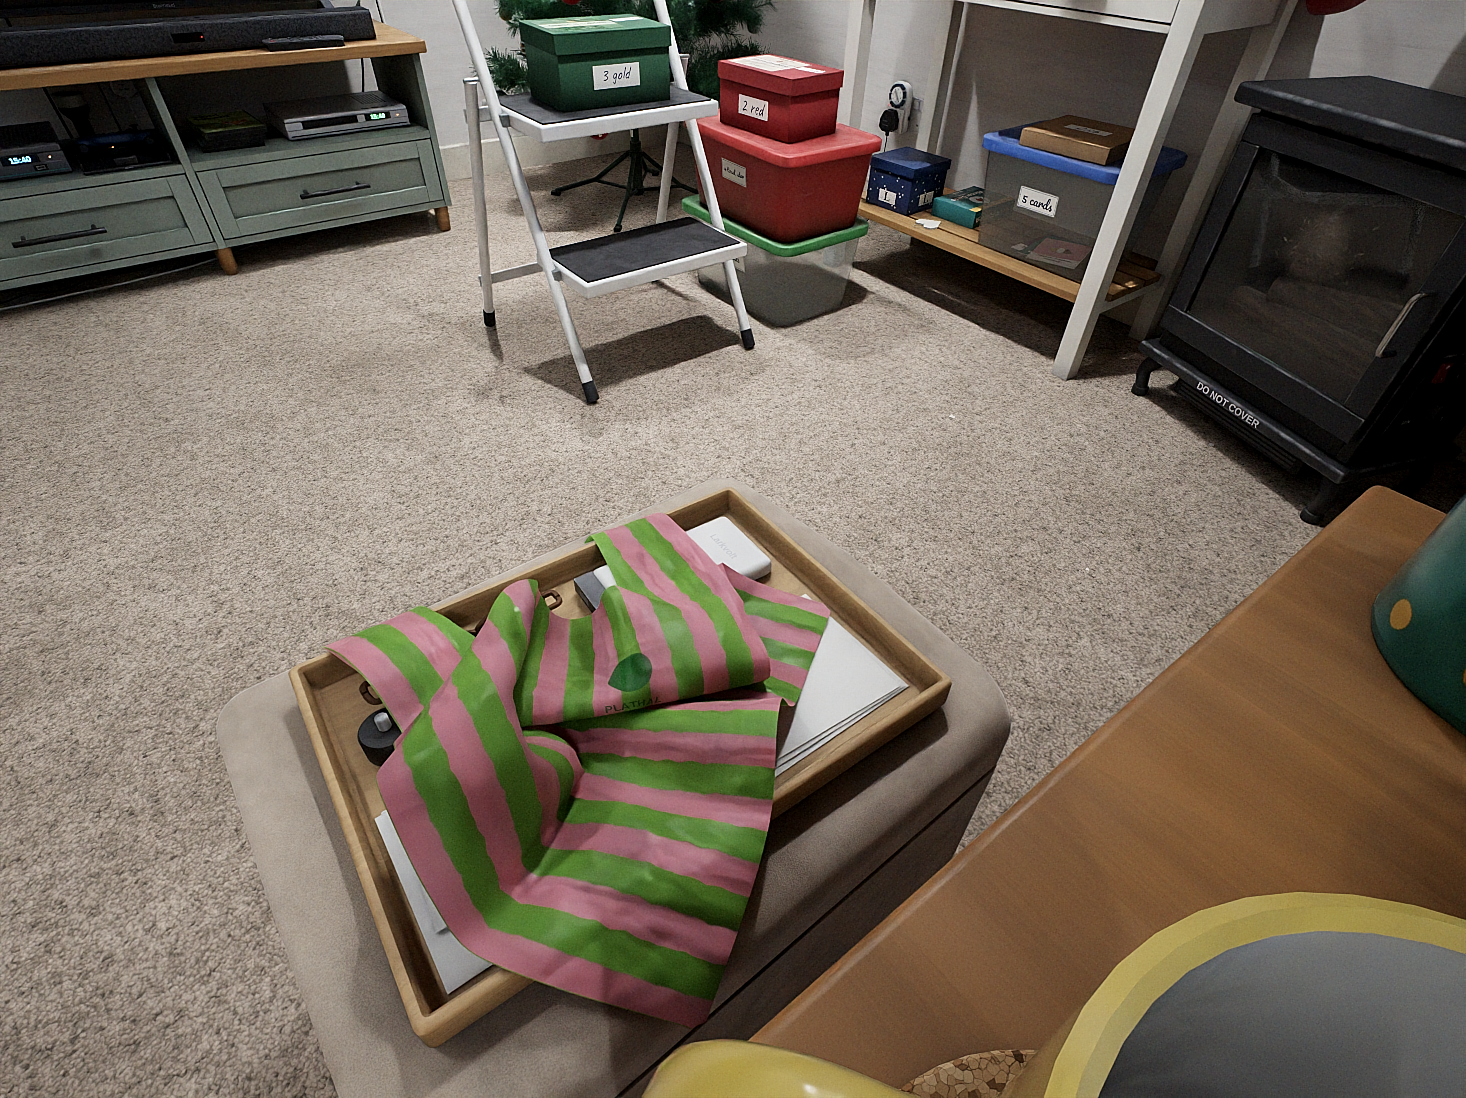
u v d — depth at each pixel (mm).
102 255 1714
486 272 1606
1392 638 230
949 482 1329
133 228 1727
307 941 391
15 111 1820
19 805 841
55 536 1169
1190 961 71
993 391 1566
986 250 1691
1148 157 1311
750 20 2003
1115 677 1014
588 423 1440
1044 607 1108
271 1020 693
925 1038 154
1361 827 191
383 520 1216
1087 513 1274
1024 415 1500
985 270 2042
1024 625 1080
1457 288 1000
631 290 1890
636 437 1409
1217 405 1415
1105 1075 64
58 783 862
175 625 1041
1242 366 1311
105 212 1682
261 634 1033
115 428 1389
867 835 461
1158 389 1589
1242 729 212
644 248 1479
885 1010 158
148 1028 686
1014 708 973
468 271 1952
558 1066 363
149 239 1749
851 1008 158
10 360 1561
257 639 1026
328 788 432
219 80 2015
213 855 805
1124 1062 101
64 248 1673
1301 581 258
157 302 1776
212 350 1613
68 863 795
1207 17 1187
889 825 470
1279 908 74
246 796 455
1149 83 1591
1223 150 1472
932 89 1913
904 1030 155
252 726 493
